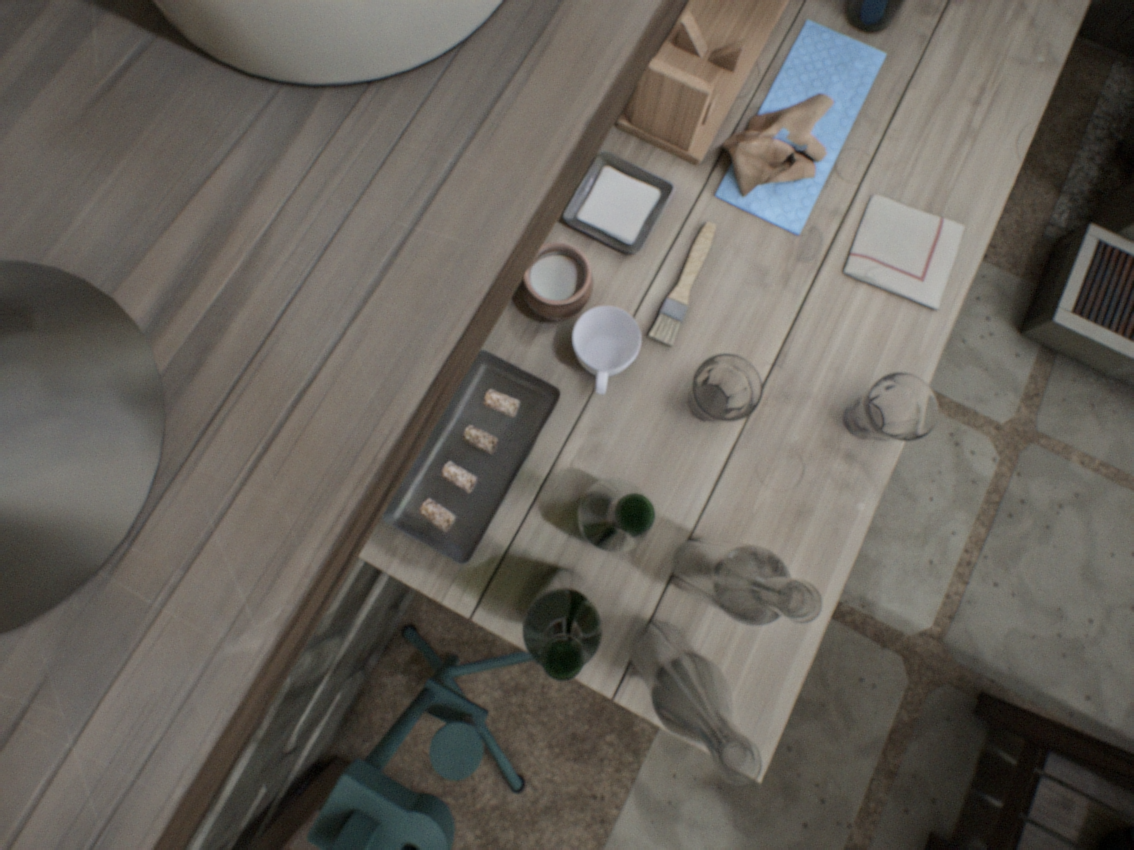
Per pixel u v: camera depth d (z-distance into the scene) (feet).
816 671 4.838
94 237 0.511
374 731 4.708
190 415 0.481
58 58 0.547
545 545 2.256
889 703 4.797
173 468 0.473
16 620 0.439
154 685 0.440
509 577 2.231
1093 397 5.336
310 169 0.527
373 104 0.541
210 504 0.467
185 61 0.548
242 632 0.448
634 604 2.217
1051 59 2.725
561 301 2.152
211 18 0.476
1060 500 5.146
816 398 2.387
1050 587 4.997
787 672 2.176
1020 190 5.753
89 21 0.555
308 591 0.463
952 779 4.687
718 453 2.336
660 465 2.324
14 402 0.414
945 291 2.488
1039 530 5.092
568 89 0.547
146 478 0.466
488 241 0.516
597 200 2.506
